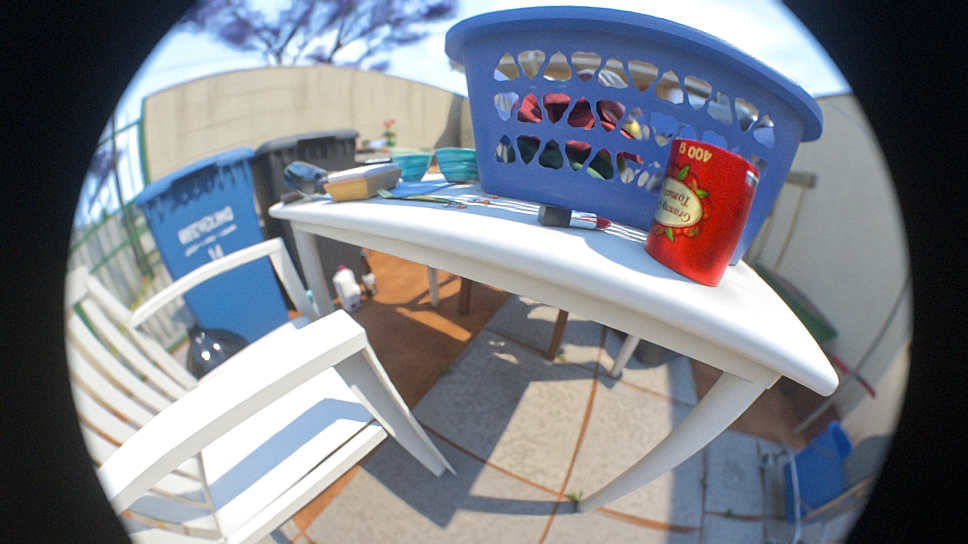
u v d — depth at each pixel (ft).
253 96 2.022
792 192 2.442
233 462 0.627
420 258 0.943
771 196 0.423
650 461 0.943
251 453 0.715
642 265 0.512
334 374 1.257
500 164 0.973
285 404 1.007
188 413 0.226
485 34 0.539
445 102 7.463
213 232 1.605
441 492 1.817
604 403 2.721
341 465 0.872
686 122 0.481
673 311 0.423
